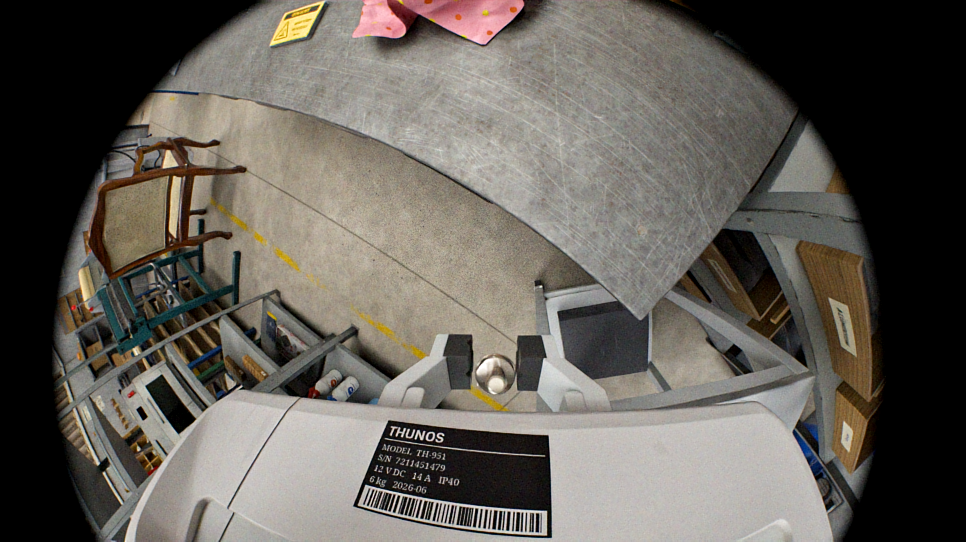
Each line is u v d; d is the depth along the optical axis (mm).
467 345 93
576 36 87
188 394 711
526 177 165
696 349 930
